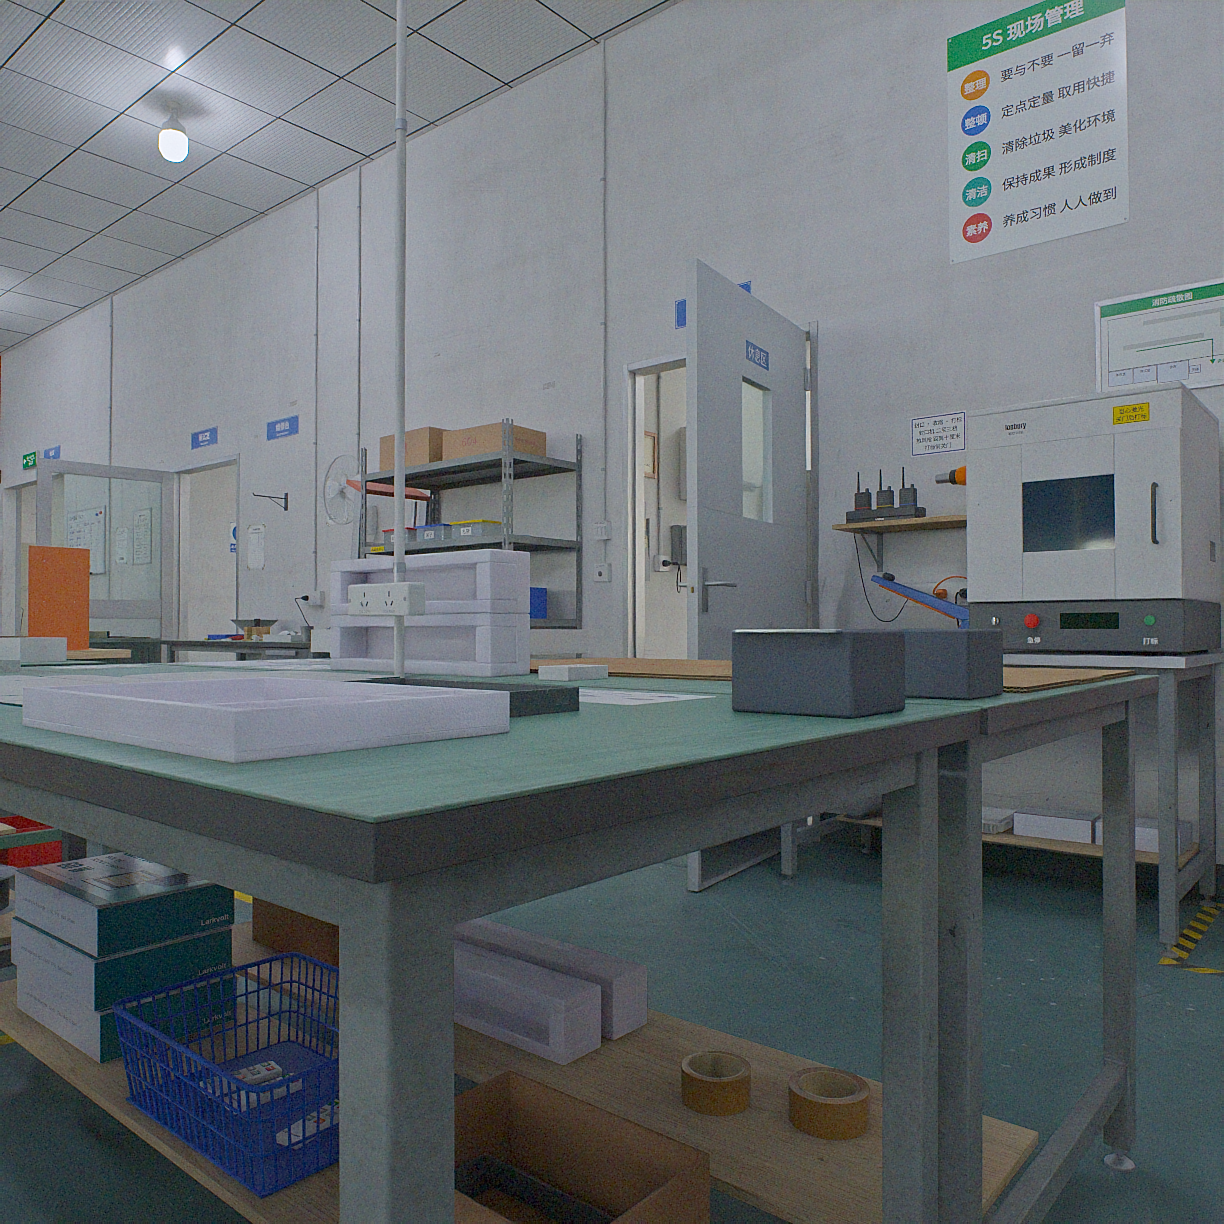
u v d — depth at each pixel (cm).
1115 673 143.8
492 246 517.6
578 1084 141.9
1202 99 304.2
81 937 152.4
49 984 158.8
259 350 670.3
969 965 97.8
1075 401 268.0
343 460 603.9
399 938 43.8
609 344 463.5
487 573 151.2
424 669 160.9
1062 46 331.4
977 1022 99.3
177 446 747.1
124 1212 140.8
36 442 936.8
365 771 51.6
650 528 512.8
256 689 90.4
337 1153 122.3
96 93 511.0
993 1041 199.6
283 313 650.9
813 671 82.9
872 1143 125.3
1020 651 309.4
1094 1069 186.5
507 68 490.6
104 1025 148.5
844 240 384.4
